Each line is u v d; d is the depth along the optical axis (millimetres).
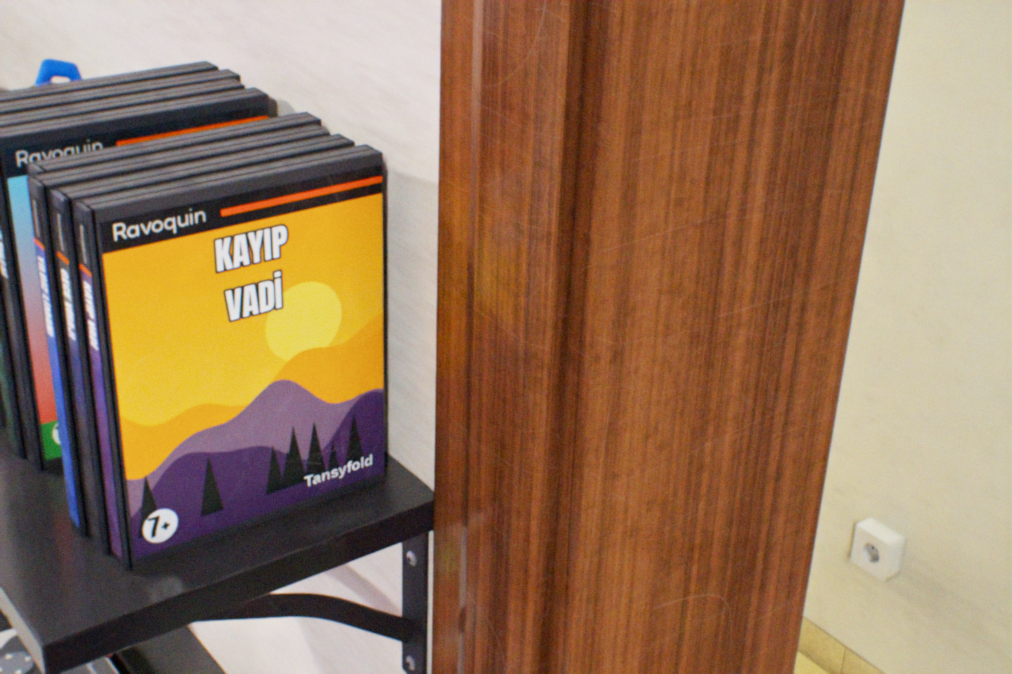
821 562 2683
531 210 542
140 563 623
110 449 591
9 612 608
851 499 2577
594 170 526
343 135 632
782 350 630
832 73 575
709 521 648
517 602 626
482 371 599
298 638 884
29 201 575
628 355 568
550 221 539
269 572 632
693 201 555
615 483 595
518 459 594
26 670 927
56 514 657
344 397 655
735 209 572
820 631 2723
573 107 519
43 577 615
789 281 613
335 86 670
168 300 578
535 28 510
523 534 609
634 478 602
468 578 655
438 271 619
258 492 647
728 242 578
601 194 526
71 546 635
